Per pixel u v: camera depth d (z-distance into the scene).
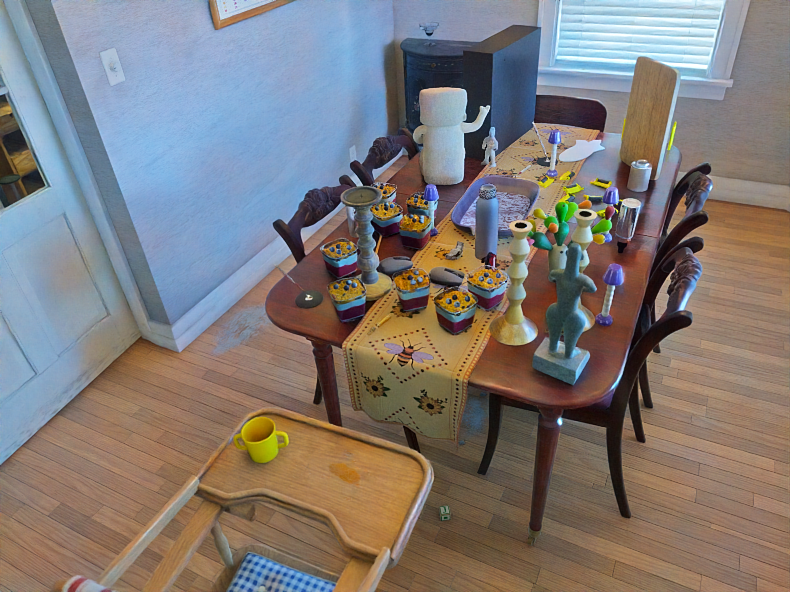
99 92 2.074
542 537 1.871
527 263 1.739
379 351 1.467
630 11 3.206
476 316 1.559
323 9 3.114
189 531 1.122
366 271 1.628
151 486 2.116
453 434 1.521
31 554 1.931
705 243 3.142
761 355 2.454
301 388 2.462
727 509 1.909
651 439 2.148
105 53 2.055
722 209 3.411
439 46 3.564
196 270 2.703
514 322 1.466
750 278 2.875
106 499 2.084
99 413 2.418
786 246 3.074
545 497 1.699
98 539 1.960
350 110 3.576
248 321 2.842
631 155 2.186
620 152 2.247
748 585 1.715
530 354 1.433
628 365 1.554
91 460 2.226
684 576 1.746
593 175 2.170
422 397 1.476
